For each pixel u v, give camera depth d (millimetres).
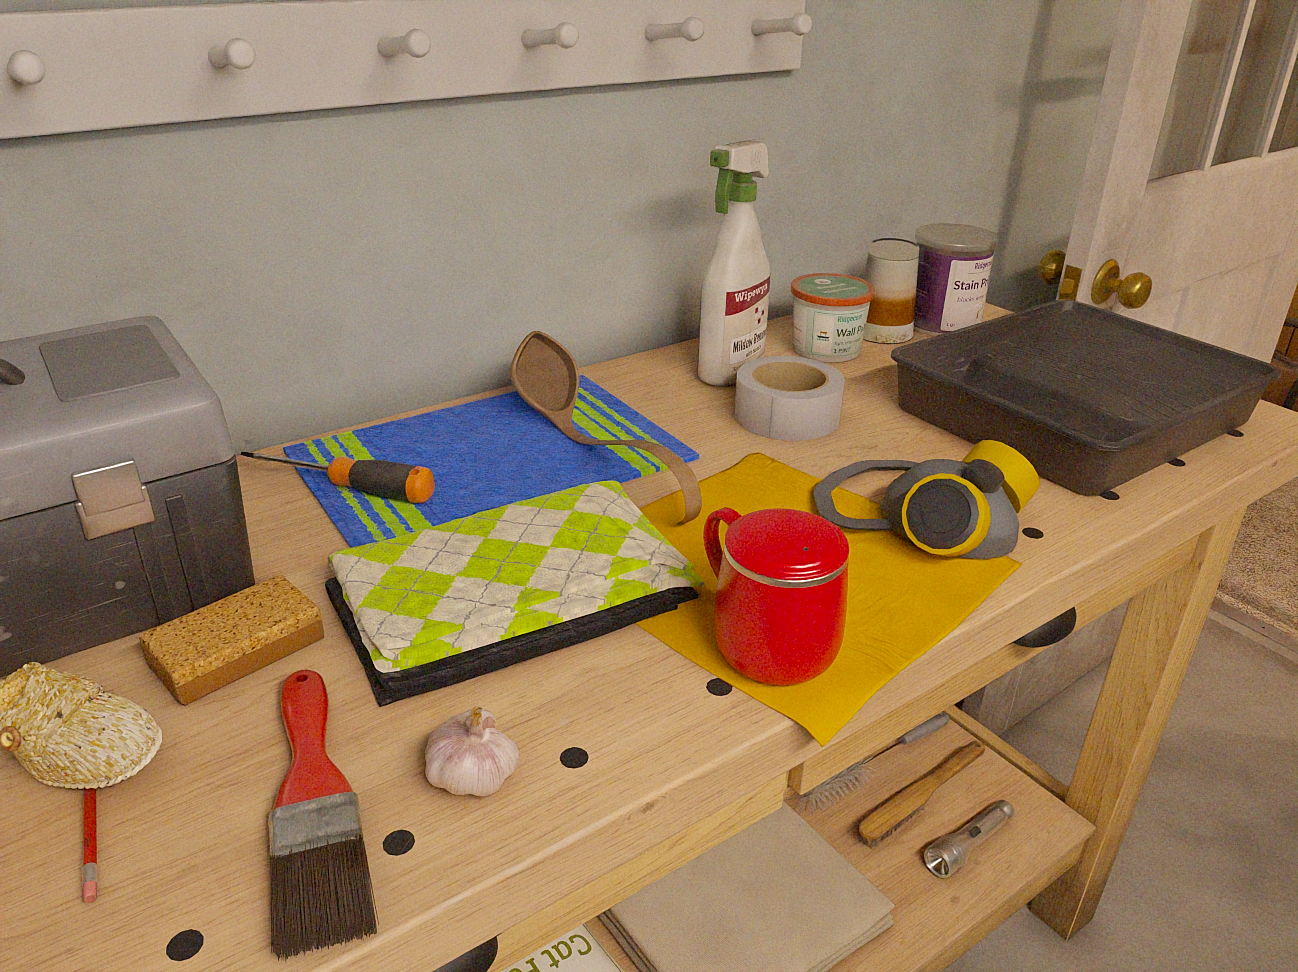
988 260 1250
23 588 663
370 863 555
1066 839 1356
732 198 1061
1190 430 977
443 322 1070
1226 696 1977
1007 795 1426
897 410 1090
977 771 1466
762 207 1267
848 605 773
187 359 739
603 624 730
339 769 616
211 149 864
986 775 1460
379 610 705
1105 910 1537
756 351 1150
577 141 1072
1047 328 1194
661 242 1196
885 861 1322
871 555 835
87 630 704
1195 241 1523
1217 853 1635
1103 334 1168
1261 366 1059
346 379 1031
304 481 933
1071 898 1454
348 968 507
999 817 1355
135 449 668
